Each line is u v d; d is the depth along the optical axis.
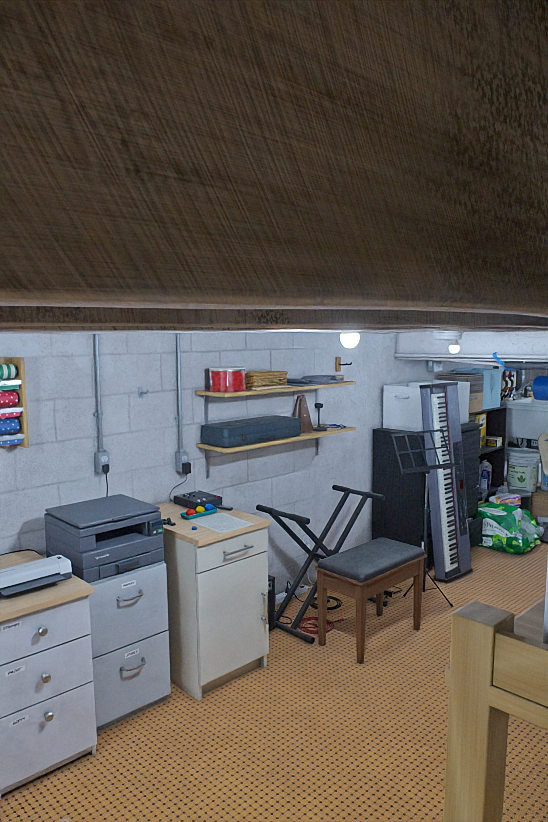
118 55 0.169
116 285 0.176
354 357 4.456
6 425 2.706
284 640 3.496
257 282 0.212
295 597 4.072
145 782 2.370
